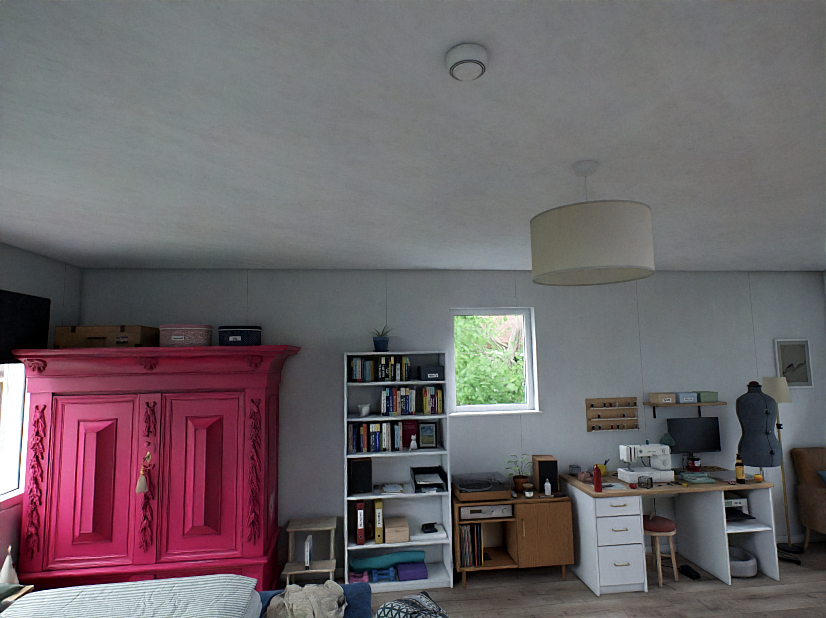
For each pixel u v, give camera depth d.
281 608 2.169
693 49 1.214
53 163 1.842
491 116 1.539
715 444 4.289
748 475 3.950
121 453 3.278
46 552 3.145
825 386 4.661
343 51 1.197
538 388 4.305
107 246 3.201
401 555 3.836
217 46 1.169
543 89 1.386
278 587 3.772
